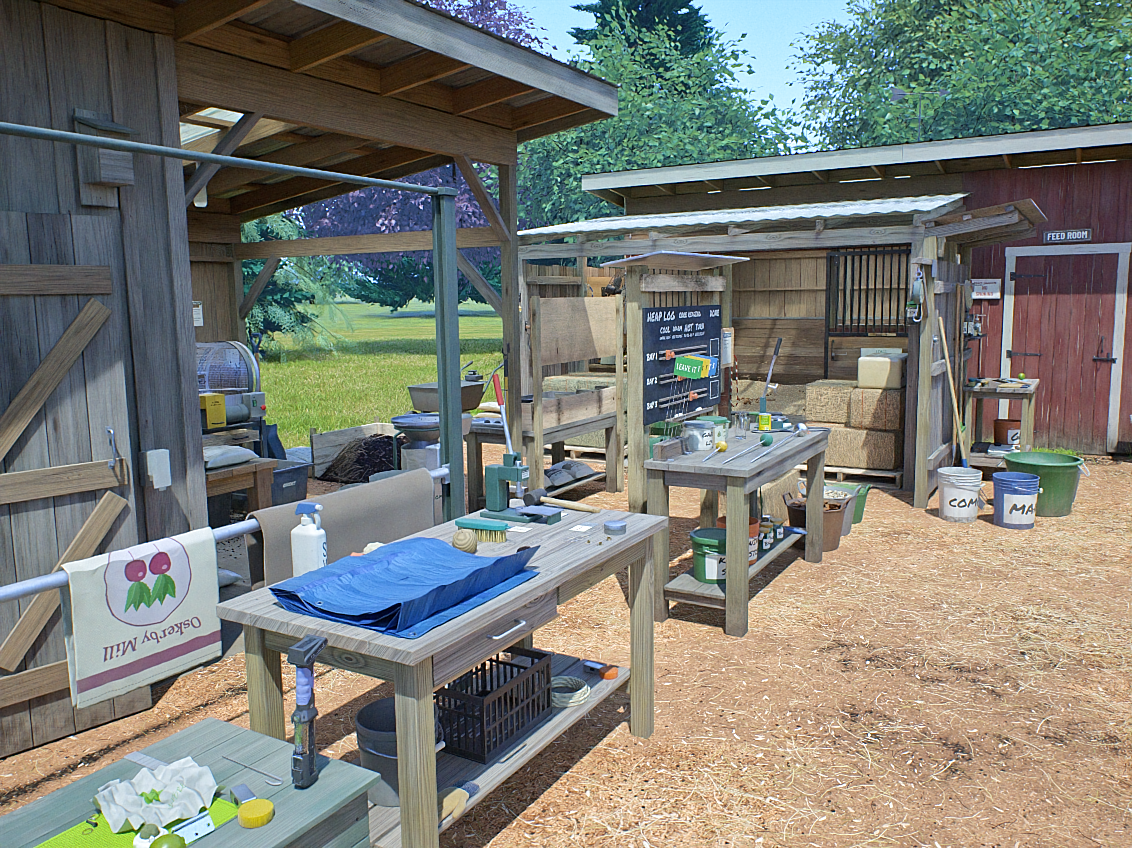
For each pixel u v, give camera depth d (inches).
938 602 194.46
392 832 97.11
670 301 506.87
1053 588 202.32
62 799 80.72
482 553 117.59
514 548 120.15
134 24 148.47
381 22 162.61
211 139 228.97
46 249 132.39
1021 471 267.11
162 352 155.38
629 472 190.12
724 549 183.58
